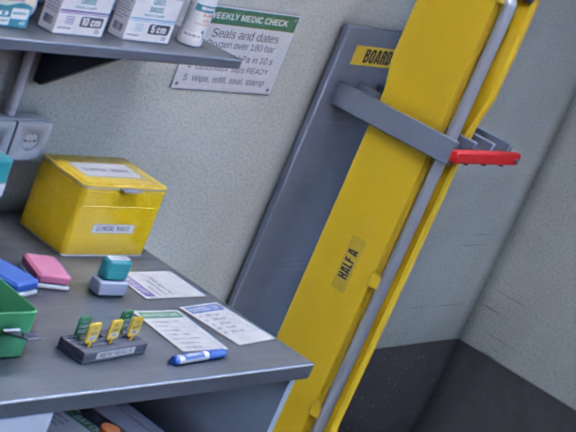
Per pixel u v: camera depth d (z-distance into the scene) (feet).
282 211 11.660
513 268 14.450
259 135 11.165
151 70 10.050
